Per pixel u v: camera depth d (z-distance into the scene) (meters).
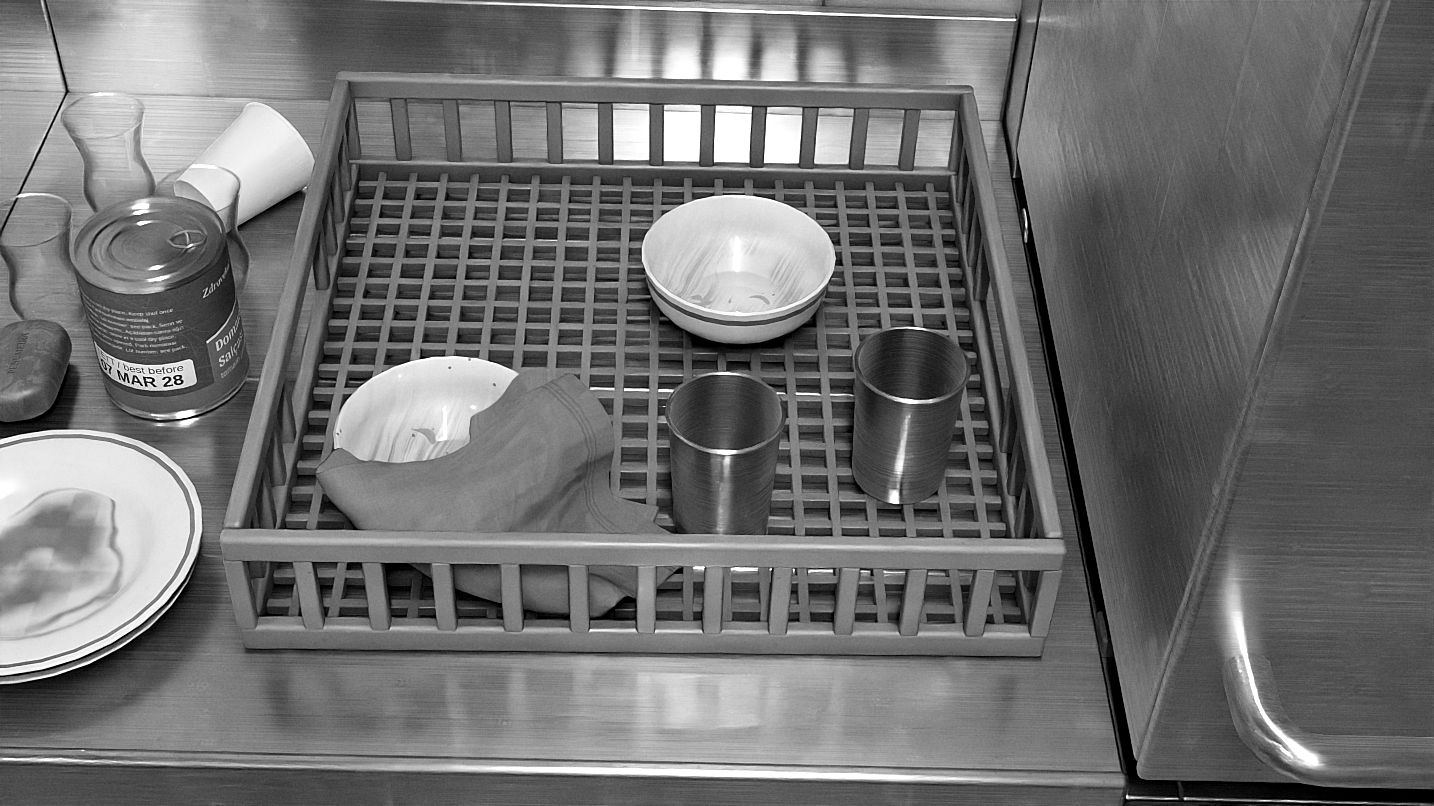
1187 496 0.990
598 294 1.413
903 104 1.462
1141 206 1.109
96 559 1.174
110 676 1.130
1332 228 0.808
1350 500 0.923
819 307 1.392
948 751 1.111
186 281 1.227
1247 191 0.898
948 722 1.127
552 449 1.175
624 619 1.178
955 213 1.472
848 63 1.566
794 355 1.353
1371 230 0.809
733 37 1.549
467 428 1.259
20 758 1.070
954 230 1.468
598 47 1.555
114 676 1.130
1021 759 1.109
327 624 1.138
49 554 1.178
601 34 1.547
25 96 1.578
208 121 1.561
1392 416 0.884
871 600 1.197
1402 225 0.807
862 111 1.468
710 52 1.559
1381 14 0.737
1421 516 0.930
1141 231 1.107
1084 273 1.263
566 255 1.446
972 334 1.376
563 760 1.083
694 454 1.142
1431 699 1.030
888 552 1.097
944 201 1.504
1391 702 1.031
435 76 1.443
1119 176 1.168
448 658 1.149
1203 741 1.056
